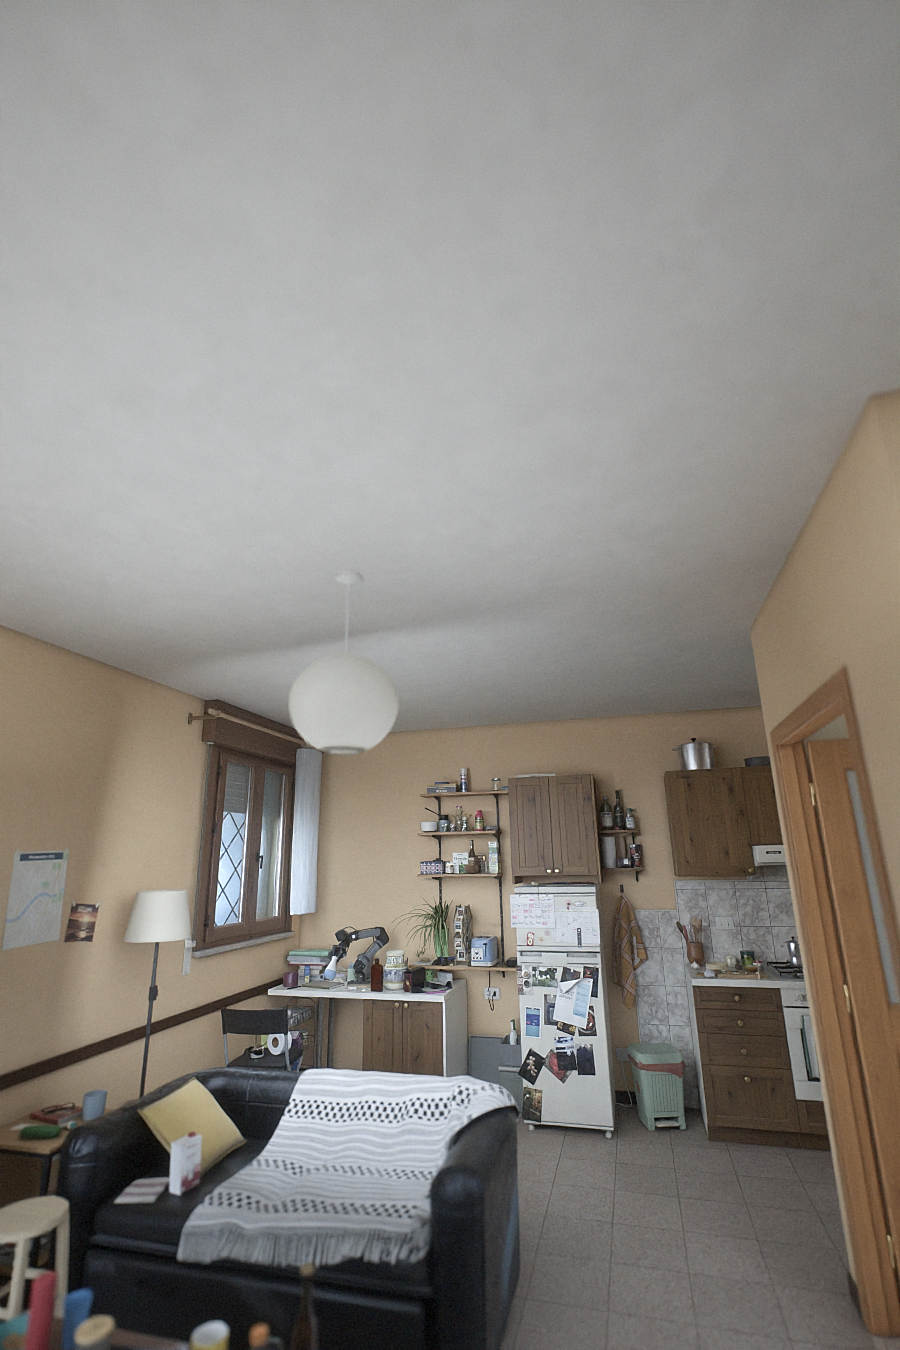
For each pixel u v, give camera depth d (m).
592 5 0.842
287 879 5.196
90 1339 1.553
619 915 4.695
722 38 0.878
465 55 0.892
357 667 2.242
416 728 5.447
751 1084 3.761
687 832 4.437
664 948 4.570
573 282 1.247
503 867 5.024
